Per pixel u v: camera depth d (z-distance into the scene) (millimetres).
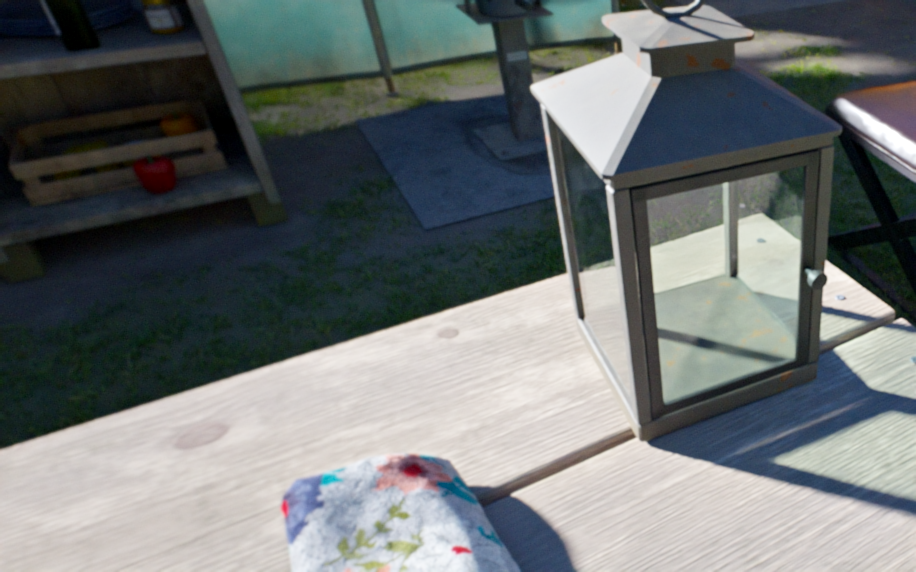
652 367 444
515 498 435
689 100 397
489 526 401
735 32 404
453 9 2824
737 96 409
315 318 1721
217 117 2315
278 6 2503
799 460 469
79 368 1564
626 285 405
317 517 367
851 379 534
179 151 2095
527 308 582
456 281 1876
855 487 454
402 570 354
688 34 395
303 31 2583
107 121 2056
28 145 1962
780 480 455
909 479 461
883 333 579
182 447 453
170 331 1681
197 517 413
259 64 2554
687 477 454
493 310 578
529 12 2342
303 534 362
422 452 458
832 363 547
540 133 2577
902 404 515
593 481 448
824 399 516
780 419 498
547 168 2413
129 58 1727
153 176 1874
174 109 2133
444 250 1986
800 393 519
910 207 2326
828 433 489
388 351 533
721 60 411
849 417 502
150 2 1772
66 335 1650
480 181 2319
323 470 443
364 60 2758
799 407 508
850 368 543
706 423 492
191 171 2003
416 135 2571
